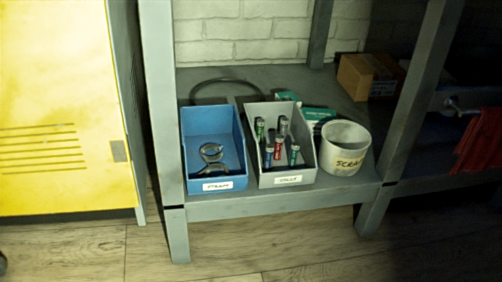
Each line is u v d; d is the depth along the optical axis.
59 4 0.560
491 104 0.747
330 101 1.097
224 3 1.114
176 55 1.193
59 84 0.649
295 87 1.148
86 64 0.637
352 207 1.066
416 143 0.962
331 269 0.897
